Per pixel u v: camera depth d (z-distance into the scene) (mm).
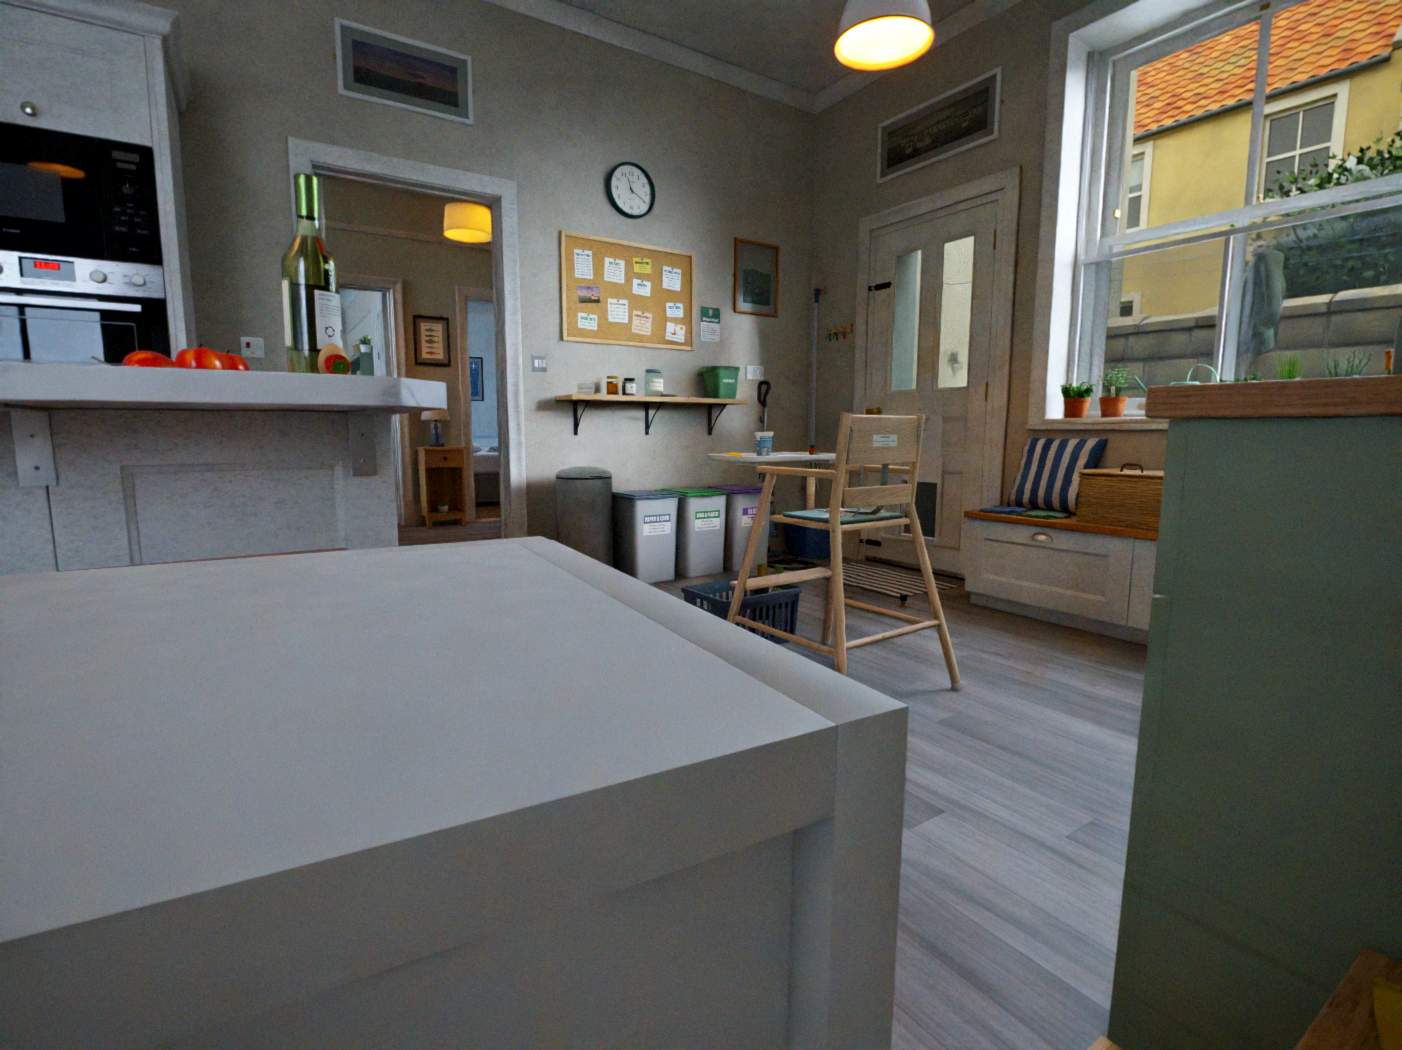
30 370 718
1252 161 2848
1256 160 2841
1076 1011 975
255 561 387
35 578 340
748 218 4301
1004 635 2797
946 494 3870
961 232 3656
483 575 351
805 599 3397
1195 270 2913
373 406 925
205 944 110
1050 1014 970
